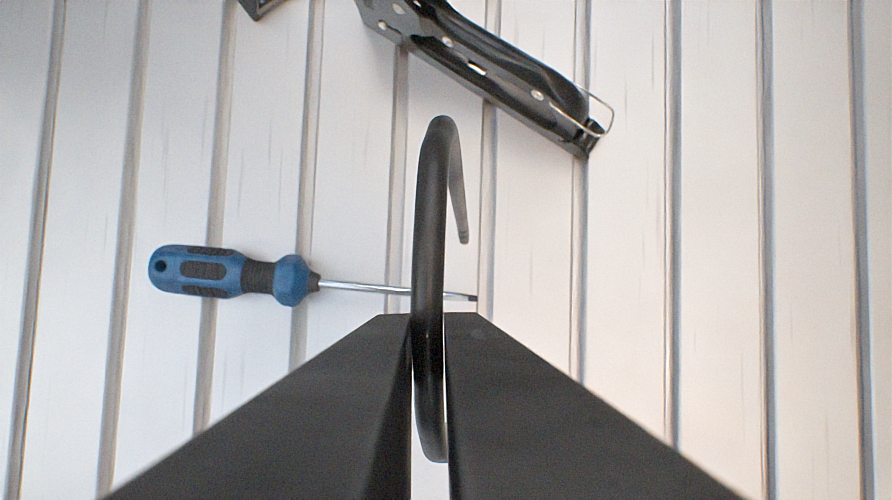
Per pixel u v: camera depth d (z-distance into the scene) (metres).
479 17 0.433
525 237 0.417
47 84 0.440
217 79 0.435
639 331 0.409
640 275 0.413
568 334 0.411
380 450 0.055
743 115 0.421
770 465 0.407
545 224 0.418
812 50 0.423
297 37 0.436
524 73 0.364
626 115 0.423
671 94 0.436
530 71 0.361
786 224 0.413
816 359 0.404
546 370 0.076
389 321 0.116
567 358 0.409
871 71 0.421
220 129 0.439
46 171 0.442
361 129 0.428
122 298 0.432
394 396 0.075
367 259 0.419
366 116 0.429
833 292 0.408
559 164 0.421
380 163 0.425
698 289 0.411
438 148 0.127
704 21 0.428
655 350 0.408
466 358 0.083
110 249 0.425
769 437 0.409
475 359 0.082
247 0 0.429
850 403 0.401
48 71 0.441
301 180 0.427
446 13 0.369
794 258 0.411
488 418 0.057
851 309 0.406
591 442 0.051
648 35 0.428
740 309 0.409
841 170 0.415
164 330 0.419
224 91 0.444
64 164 0.432
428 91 0.429
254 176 0.427
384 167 0.425
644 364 0.407
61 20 0.453
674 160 0.429
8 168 0.433
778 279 0.410
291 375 0.076
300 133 0.429
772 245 0.413
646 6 0.430
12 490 0.418
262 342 0.416
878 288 0.407
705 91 0.423
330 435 0.053
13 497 0.419
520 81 0.371
